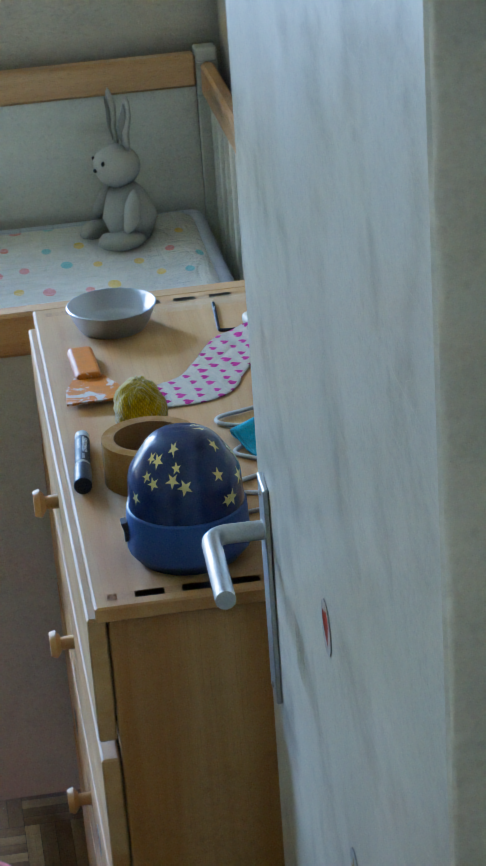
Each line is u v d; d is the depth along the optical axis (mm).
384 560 1206
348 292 1231
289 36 1364
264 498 1822
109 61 3970
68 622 2615
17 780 3121
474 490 1012
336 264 1266
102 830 2368
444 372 987
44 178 4033
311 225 1359
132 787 2136
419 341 1018
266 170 1574
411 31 952
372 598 1270
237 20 1658
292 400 1570
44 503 2415
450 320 977
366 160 1115
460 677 1051
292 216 1450
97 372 2524
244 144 1707
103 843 2361
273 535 1820
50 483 2638
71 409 2467
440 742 1084
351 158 1164
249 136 1663
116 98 3995
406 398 1073
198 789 2149
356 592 1337
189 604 2052
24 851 3256
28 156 4012
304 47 1300
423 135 951
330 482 1405
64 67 3954
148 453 2069
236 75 1710
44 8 3959
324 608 1505
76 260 3839
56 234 3967
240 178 1767
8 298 3688
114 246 3843
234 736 2131
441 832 1112
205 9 4006
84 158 4030
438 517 1019
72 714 2947
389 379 1119
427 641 1090
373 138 1085
